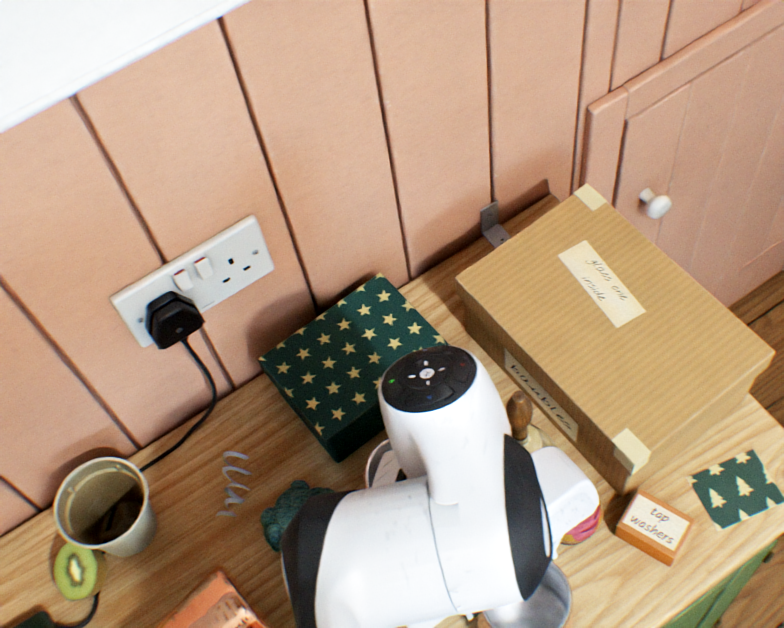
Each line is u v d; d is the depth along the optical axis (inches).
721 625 66.88
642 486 41.06
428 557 25.54
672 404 37.86
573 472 33.60
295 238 39.91
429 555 25.54
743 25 47.16
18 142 28.69
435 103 38.74
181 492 42.73
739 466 41.06
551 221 42.50
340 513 26.66
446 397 26.57
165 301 36.55
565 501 33.14
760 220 68.17
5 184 29.50
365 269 44.44
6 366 35.23
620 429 37.54
